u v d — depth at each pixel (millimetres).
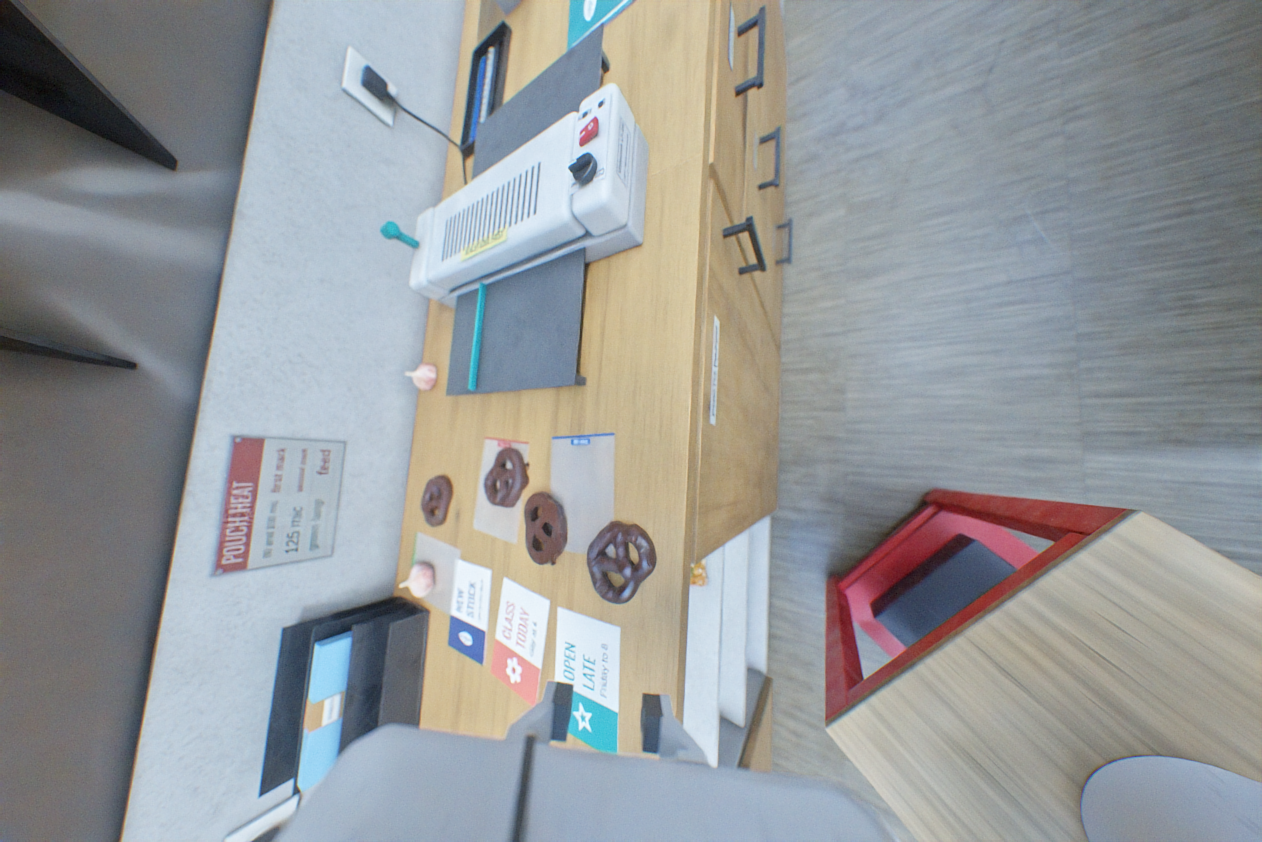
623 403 429
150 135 417
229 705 505
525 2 668
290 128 557
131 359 440
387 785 112
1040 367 822
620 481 418
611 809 111
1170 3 773
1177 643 289
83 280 411
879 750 385
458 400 642
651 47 470
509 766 122
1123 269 768
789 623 1052
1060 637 323
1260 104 694
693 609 622
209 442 486
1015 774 329
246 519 518
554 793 115
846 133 1119
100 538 423
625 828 106
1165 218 744
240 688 514
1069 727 315
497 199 469
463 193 526
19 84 361
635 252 445
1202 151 727
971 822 341
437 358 704
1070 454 781
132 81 439
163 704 454
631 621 388
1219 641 278
